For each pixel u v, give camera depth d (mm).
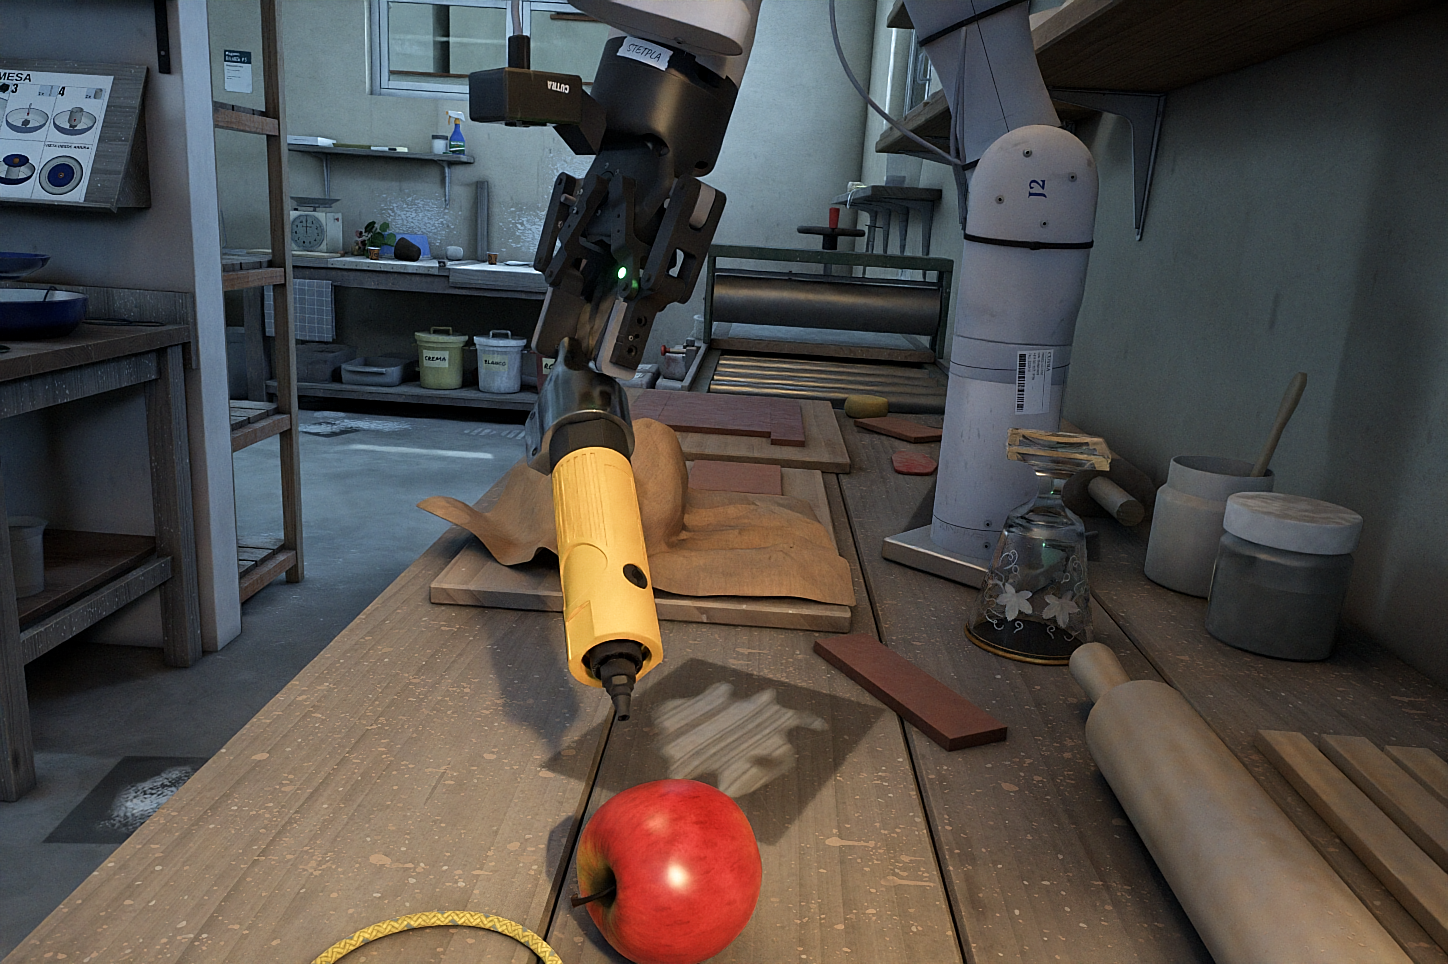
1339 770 550
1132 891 453
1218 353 1100
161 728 2194
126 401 2419
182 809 468
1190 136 1214
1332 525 693
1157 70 1135
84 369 2043
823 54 5539
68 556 2296
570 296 596
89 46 2232
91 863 1750
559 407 526
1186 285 1196
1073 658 618
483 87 508
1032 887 451
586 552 462
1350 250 865
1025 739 583
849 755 553
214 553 2514
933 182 3122
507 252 5853
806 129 5633
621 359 535
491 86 501
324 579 3091
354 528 3576
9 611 1855
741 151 5674
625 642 436
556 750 539
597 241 568
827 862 460
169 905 406
